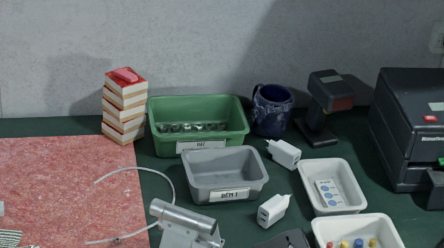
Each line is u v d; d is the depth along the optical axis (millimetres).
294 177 1690
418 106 1632
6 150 1666
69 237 1474
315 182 1663
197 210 1575
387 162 1716
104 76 1764
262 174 1595
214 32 1753
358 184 1690
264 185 1658
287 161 1698
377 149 1771
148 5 1682
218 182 1646
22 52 1687
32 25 1655
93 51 1721
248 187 1578
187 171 1577
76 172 1630
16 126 1742
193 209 1576
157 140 1665
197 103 1790
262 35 1782
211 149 1643
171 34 1734
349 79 1903
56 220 1507
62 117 1786
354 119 1892
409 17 1831
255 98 1769
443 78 1737
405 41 1869
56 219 1510
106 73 1682
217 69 1812
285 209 1602
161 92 1819
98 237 1481
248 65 1822
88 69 1745
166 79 1801
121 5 1669
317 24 1793
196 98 1783
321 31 1807
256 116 1783
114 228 1506
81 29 1684
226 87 1846
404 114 1615
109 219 1525
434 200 1622
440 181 1608
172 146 1678
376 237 1550
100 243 1469
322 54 1845
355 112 1918
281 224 1564
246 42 1785
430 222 1610
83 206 1547
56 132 1739
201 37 1754
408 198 1667
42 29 1665
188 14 1714
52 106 1783
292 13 1763
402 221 1605
